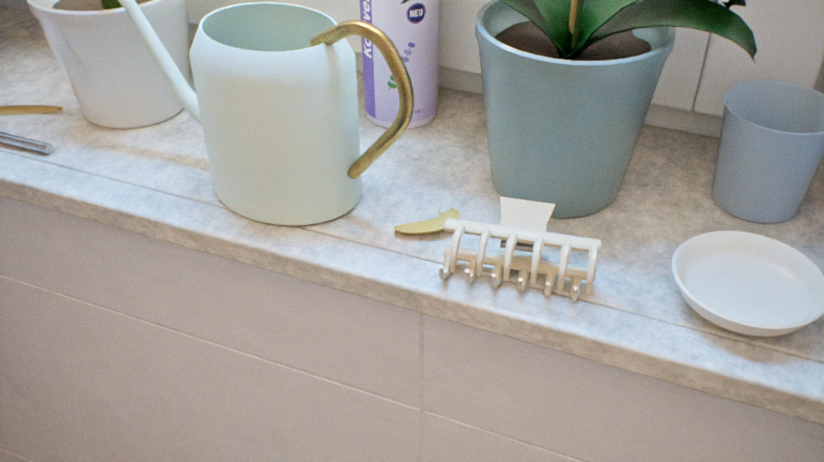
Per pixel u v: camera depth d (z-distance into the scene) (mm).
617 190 531
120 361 707
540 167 497
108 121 615
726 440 482
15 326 745
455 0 611
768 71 550
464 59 636
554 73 447
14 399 834
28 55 731
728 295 454
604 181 508
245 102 468
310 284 550
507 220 466
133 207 538
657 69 466
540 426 540
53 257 655
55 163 584
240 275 574
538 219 463
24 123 630
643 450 515
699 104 582
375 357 567
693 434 490
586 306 457
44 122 631
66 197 552
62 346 732
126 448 797
